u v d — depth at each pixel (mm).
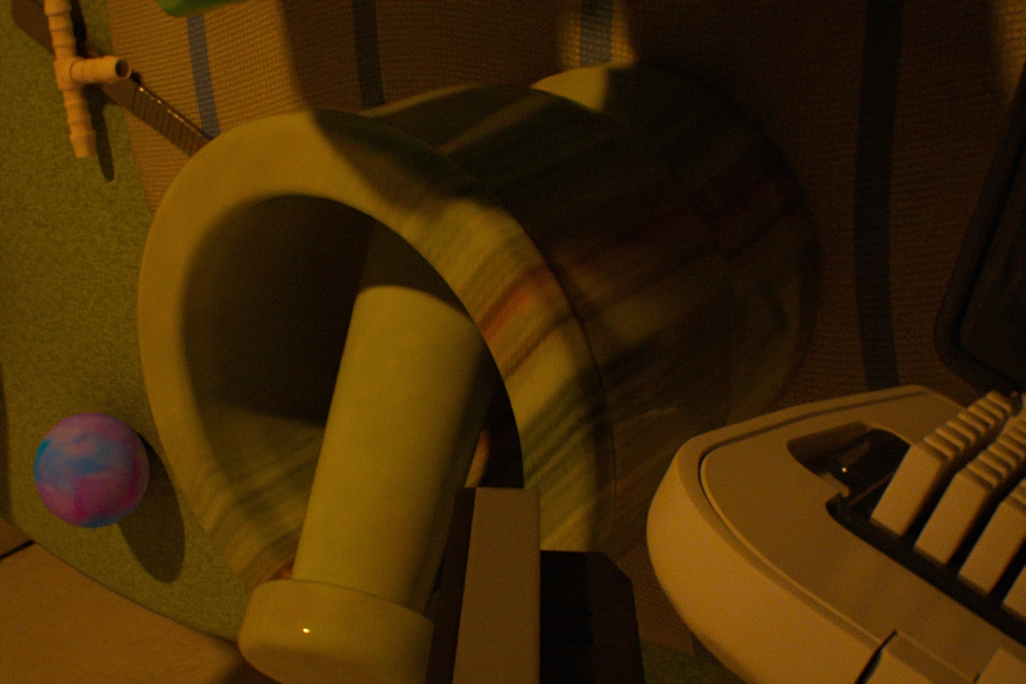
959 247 247
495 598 91
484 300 199
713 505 121
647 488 221
